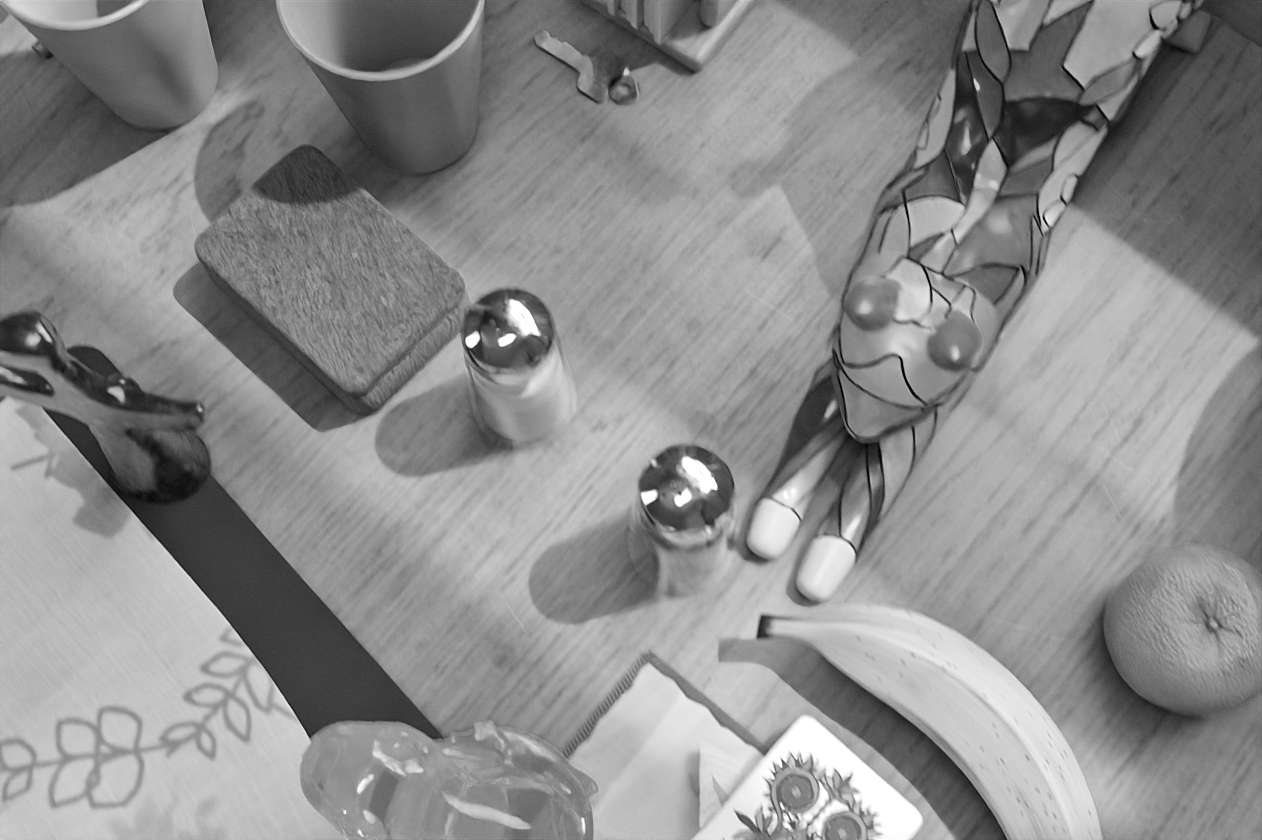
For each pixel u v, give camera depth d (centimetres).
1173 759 59.0
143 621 60.1
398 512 62.0
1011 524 61.8
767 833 56.4
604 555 61.4
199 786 58.2
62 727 58.8
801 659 60.2
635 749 59.1
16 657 59.7
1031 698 57.4
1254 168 66.6
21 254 65.4
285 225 62.3
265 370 63.8
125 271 65.2
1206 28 68.1
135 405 53.3
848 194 66.2
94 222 65.9
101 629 60.0
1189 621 56.2
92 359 63.5
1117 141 67.0
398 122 60.3
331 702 59.3
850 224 65.8
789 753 57.3
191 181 66.4
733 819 56.6
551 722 59.5
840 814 56.6
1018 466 62.5
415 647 60.3
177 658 59.7
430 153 64.2
